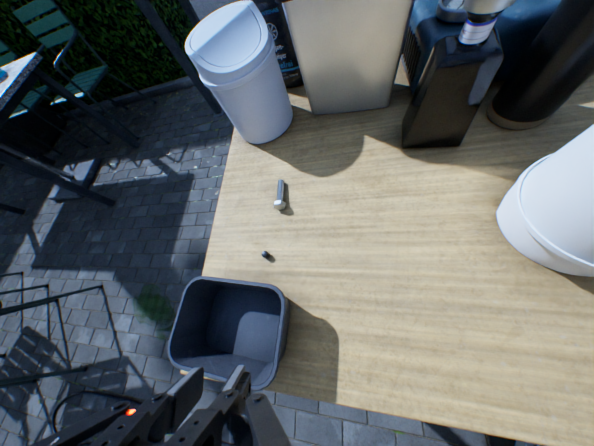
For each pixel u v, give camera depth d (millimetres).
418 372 220
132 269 1384
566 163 171
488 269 236
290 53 385
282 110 368
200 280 270
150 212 1543
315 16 253
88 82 1645
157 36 1772
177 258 1316
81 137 2305
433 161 301
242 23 288
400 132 334
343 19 251
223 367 236
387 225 286
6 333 1487
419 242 267
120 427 89
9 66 1306
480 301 228
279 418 862
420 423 743
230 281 254
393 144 330
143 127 2021
